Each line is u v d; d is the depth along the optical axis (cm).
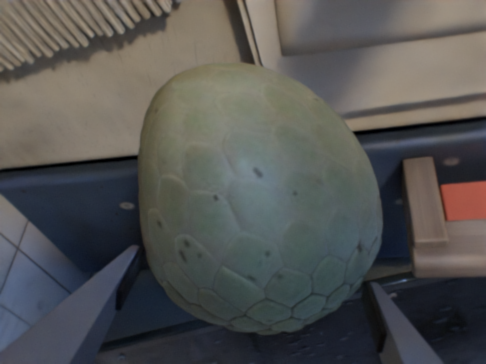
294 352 63.9
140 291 60.0
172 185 17.1
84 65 35.6
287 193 16.5
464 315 60.9
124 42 33.8
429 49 30.4
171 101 17.7
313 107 19.1
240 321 18.6
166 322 56.9
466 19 28.6
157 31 32.9
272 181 16.5
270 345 61.3
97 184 46.9
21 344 14.1
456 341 67.0
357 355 67.2
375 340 18.0
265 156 16.6
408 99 33.5
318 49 30.7
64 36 31.7
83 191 48.0
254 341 59.8
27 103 39.1
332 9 28.6
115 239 54.8
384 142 40.3
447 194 40.5
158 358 60.0
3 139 42.8
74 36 32.1
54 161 44.6
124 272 18.5
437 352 69.4
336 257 17.6
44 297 61.8
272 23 29.6
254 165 16.5
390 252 52.6
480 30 29.1
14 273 57.1
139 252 20.2
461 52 30.4
